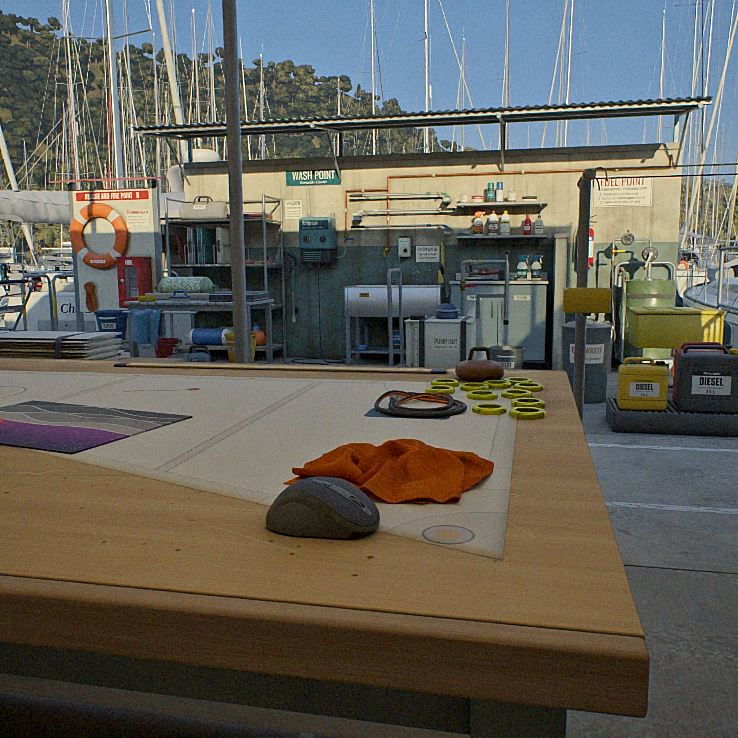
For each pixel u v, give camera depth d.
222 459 0.889
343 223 7.727
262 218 7.352
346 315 7.314
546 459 0.878
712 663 1.876
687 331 5.075
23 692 1.406
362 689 0.580
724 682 1.791
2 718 1.192
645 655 0.444
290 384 1.437
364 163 7.590
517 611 0.497
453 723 0.567
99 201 8.248
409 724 0.576
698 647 1.954
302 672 0.495
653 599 2.233
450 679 0.472
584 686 0.453
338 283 7.831
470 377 1.443
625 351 6.827
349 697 0.584
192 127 6.928
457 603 0.509
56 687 1.422
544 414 1.115
